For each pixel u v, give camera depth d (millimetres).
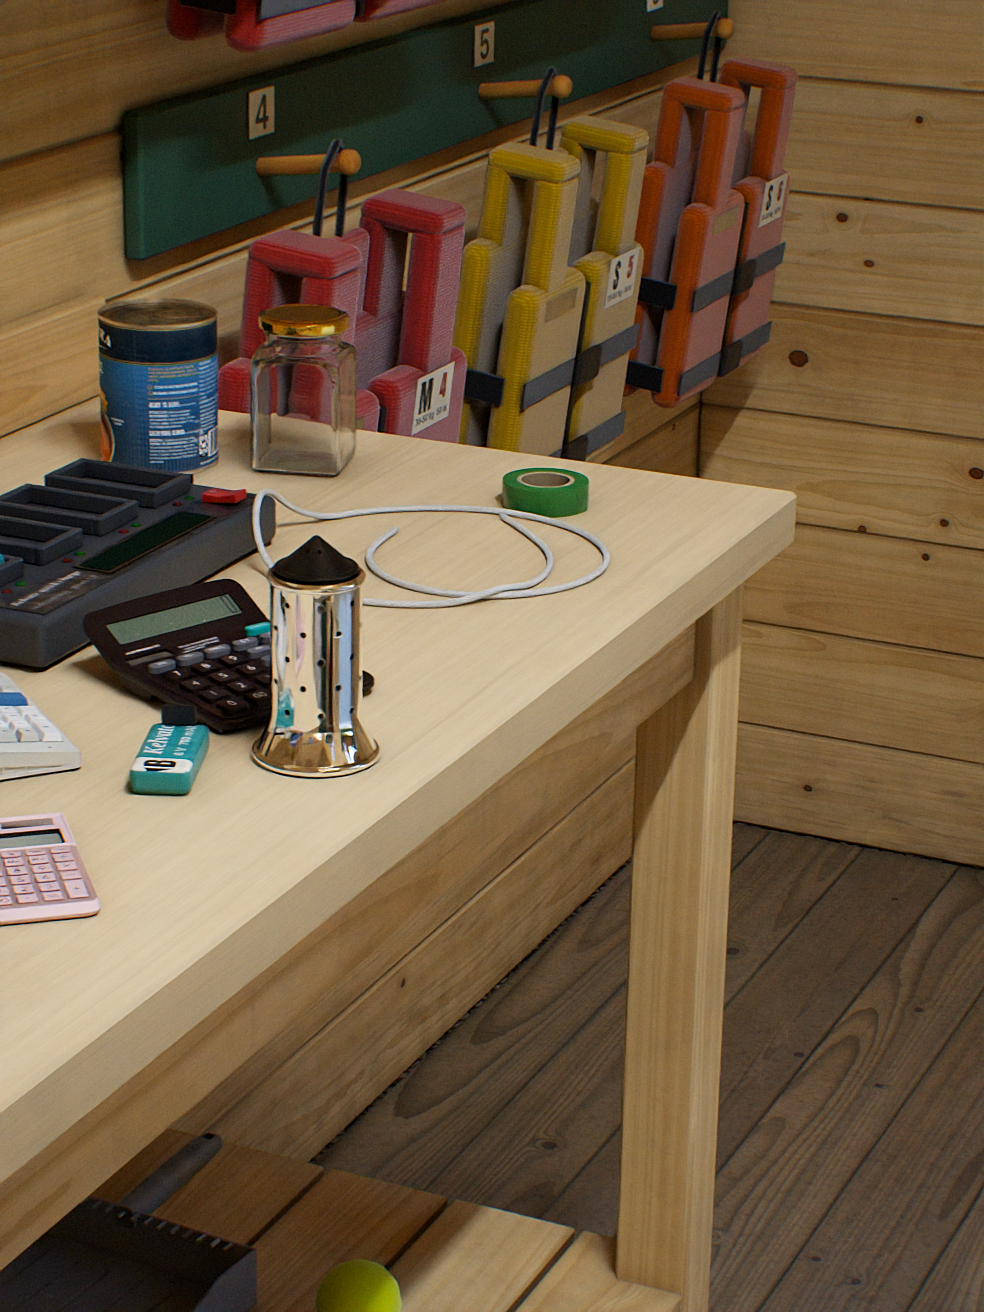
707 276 3395
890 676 3850
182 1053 1598
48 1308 2377
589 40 3289
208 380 2264
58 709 1807
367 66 2819
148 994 1459
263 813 1665
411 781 1713
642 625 2001
